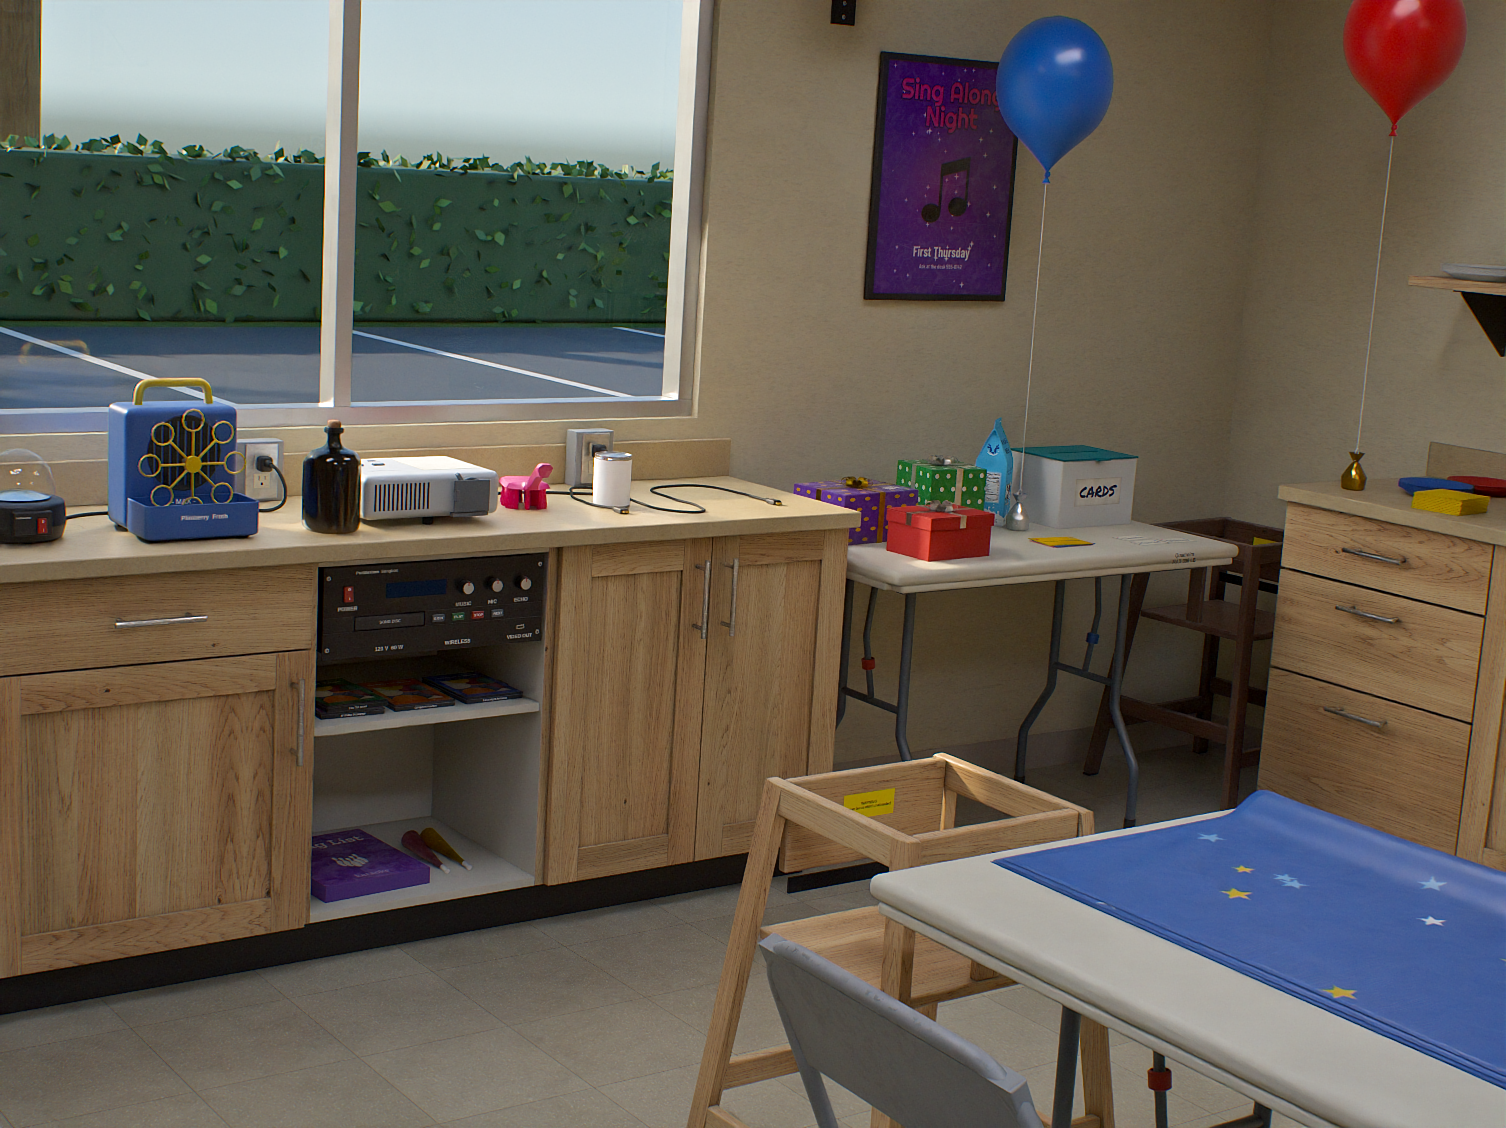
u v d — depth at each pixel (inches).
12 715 150.94
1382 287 228.72
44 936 155.29
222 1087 148.15
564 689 177.06
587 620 177.11
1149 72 229.14
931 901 106.46
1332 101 232.50
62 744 153.74
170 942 161.04
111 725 155.58
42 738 152.82
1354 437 232.82
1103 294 231.25
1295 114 236.61
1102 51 203.72
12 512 153.12
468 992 167.01
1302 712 212.43
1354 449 232.91
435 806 193.39
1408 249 225.80
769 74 201.41
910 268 214.38
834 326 211.23
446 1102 147.97
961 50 213.99
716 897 191.39
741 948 131.60
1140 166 230.91
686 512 184.20
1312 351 236.67
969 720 231.48
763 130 202.18
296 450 181.05
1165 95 231.10
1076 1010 98.41
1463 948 103.60
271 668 161.65
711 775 187.48
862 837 123.06
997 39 216.37
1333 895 110.12
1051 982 99.48
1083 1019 130.02
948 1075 83.95
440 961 172.86
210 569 156.39
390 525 170.39
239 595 159.08
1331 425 235.20
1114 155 228.44
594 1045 158.71
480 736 185.86
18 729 151.38
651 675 182.22
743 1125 131.53
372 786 190.18
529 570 173.91
